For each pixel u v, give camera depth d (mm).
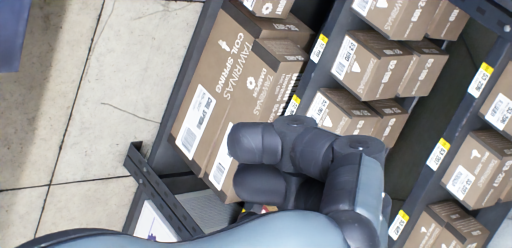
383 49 1710
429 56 1783
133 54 2122
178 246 185
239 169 282
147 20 2080
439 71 1849
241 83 1976
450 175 1544
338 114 1759
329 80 1810
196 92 2118
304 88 1781
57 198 2274
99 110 2168
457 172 1532
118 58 2098
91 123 2179
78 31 1968
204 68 2091
